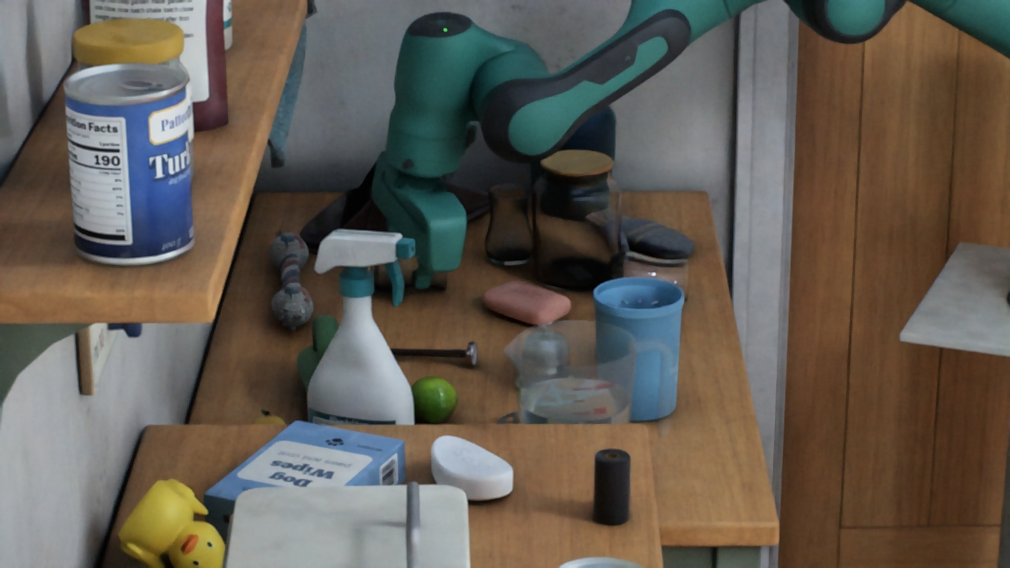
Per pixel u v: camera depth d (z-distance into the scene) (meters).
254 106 1.847
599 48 2.782
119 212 1.523
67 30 1.952
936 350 3.481
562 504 2.163
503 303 2.873
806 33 3.316
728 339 2.820
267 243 3.122
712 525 2.393
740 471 2.498
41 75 1.845
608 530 2.116
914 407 3.513
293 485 2.110
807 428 3.526
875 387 3.502
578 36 3.250
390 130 2.865
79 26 2.006
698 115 3.288
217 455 2.260
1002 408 3.514
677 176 3.319
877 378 3.497
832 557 3.601
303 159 3.314
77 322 1.504
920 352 3.482
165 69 1.558
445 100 2.819
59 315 1.502
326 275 3.017
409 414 2.422
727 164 3.312
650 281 2.641
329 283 2.992
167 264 1.539
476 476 2.152
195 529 2.024
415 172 2.859
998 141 3.370
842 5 2.783
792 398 3.509
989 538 3.588
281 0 2.135
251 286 2.984
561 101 2.768
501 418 2.621
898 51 3.323
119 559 2.069
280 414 2.635
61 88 1.896
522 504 2.164
